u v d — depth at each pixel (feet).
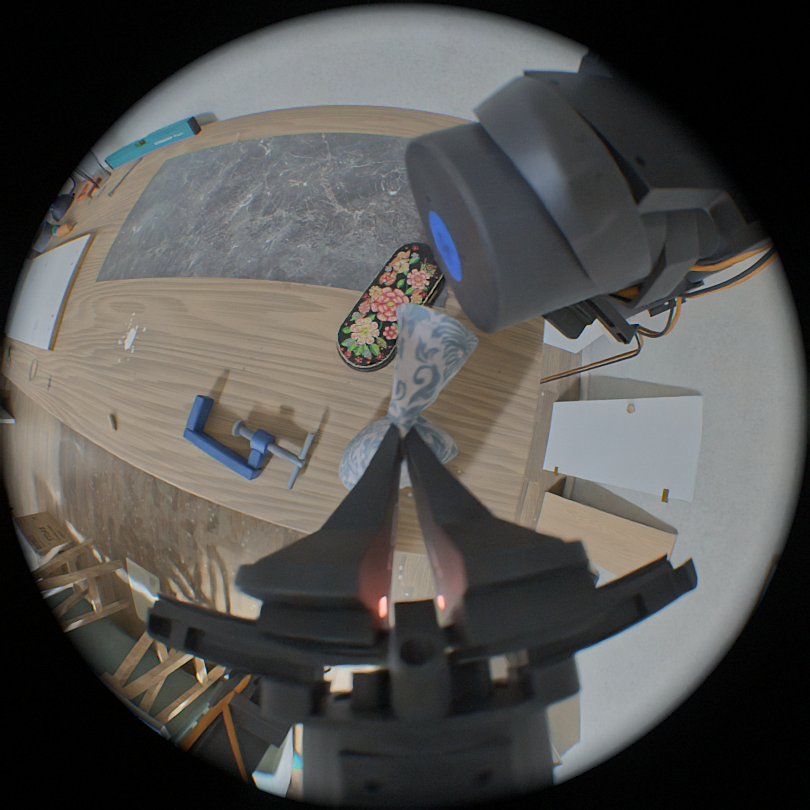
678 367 1.849
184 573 3.112
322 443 0.929
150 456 0.883
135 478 3.161
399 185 1.006
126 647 2.115
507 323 0.213
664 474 1.772
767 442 0.791
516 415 0.968
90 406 0.868
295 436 0.926
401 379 0.355
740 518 0.901
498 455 0.956
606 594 0.169
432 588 3.319
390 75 0.848
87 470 3.067
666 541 1.553
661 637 1.142
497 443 0.959
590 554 2.382
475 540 0.170
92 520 2.998
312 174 0.993
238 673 0.470
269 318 0.946
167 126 0.830
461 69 0.744
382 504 0.240
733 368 1.177
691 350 1.676
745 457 0.986
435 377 0.341
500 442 0.959
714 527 1.127
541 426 3.527
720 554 0.975
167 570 3.088
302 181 0.988
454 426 0.955
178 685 2.094
